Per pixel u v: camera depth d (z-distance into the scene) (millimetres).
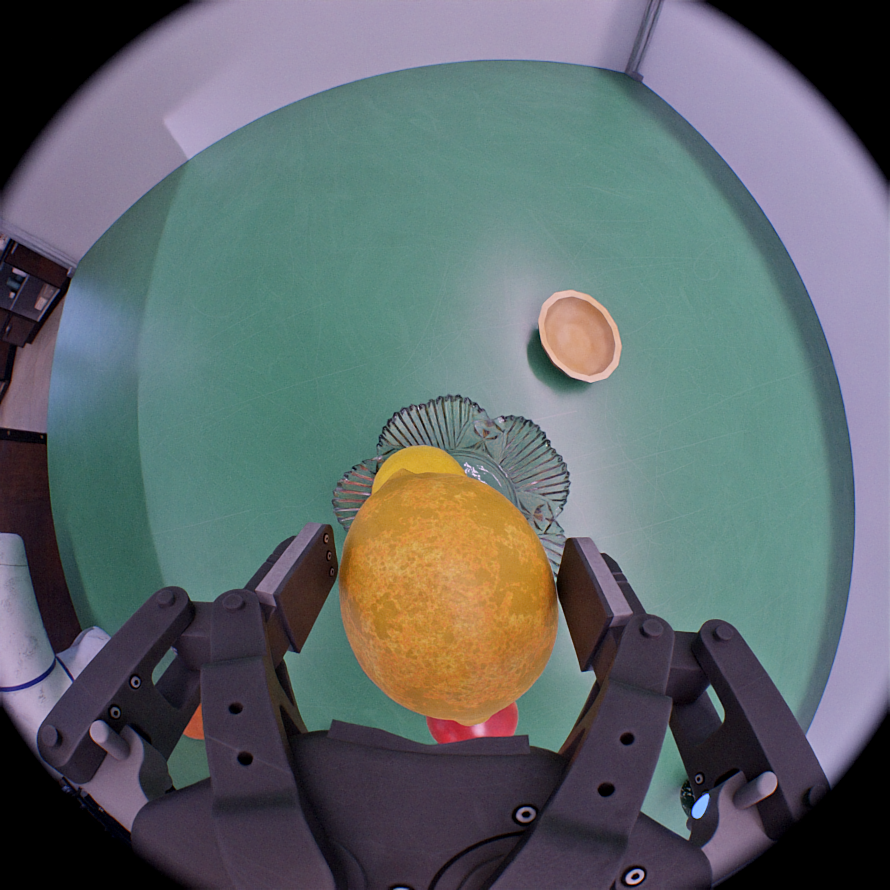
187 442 260
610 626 62
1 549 94
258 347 261
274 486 251
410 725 230
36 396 1174
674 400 238
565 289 249
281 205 274
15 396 1253
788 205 189
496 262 254
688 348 240
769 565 218
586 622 72
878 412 151
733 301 239
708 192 249
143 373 271
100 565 261
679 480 233
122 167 218
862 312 141
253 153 290
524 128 266
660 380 239
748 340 236
